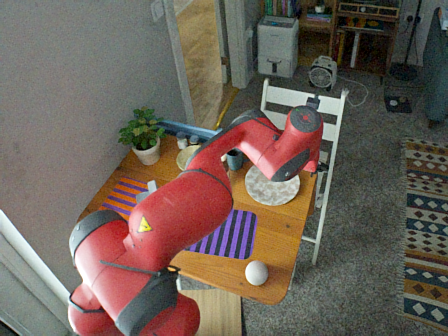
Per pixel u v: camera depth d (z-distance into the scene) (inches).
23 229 43.59
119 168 59.27
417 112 106.73
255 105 113.67
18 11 38.65
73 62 47.84
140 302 20.07
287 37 112.83
